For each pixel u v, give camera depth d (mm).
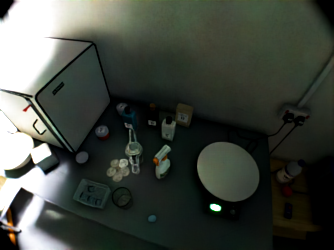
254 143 977
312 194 979
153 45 809
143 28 756
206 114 1061
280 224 906
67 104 752
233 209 710
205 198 777
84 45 806
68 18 805
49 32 900
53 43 825
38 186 772
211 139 985
